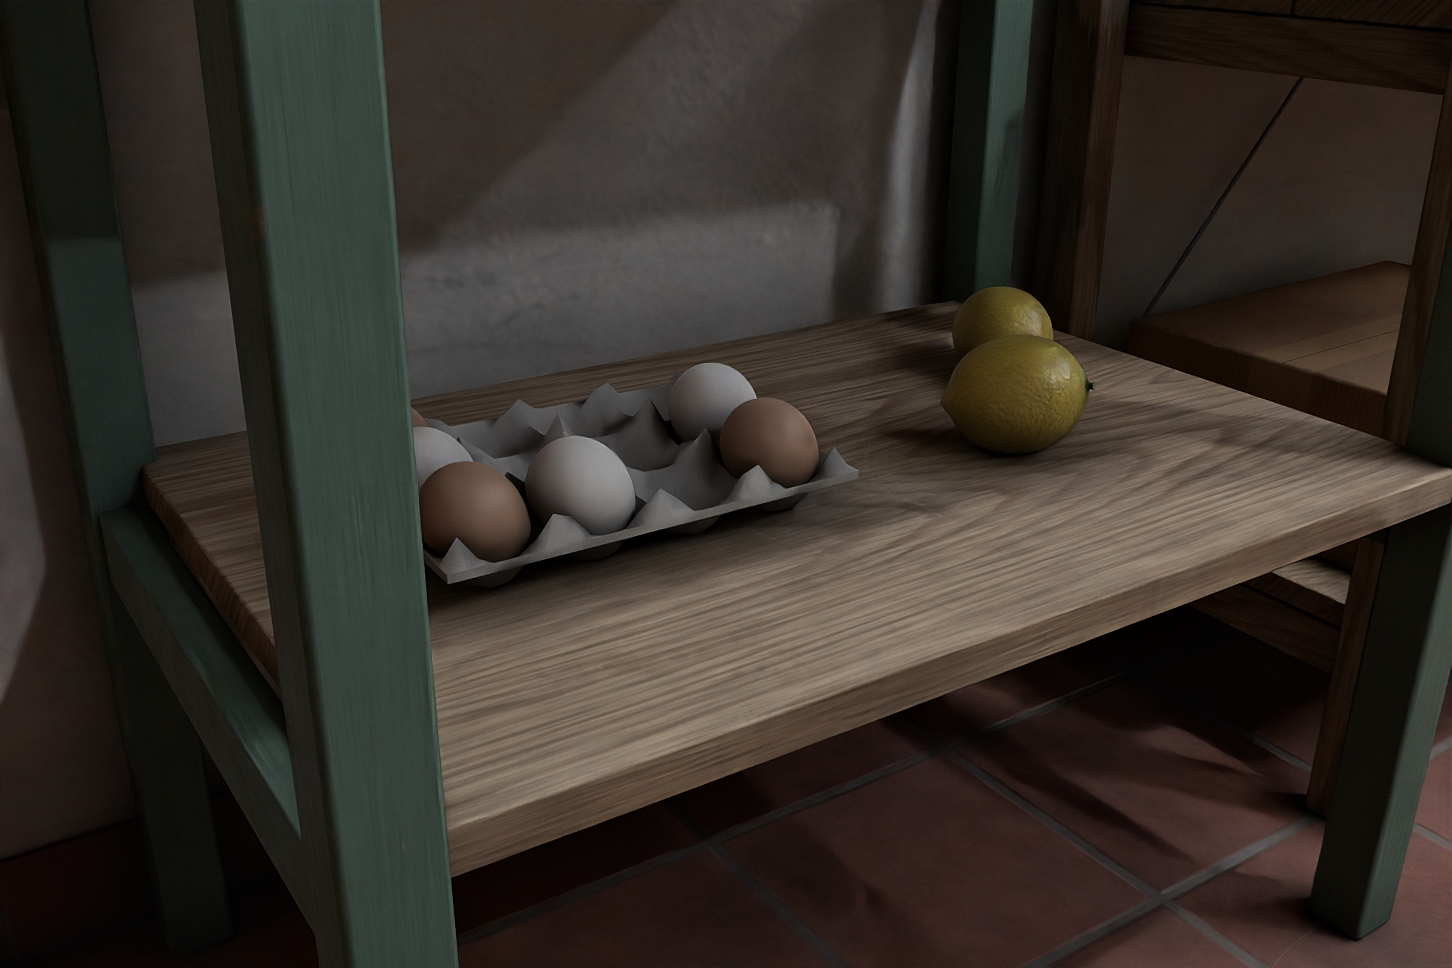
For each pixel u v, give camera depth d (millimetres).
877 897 861
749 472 617
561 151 824
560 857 894
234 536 622
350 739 394
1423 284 800
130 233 706
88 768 785
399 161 771
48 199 636
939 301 1032
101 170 644
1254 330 1048
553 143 819
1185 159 1132
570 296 859
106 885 810
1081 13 966
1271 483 691
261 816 503
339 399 359
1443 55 792
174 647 585
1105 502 667
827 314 977
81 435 679
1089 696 1082
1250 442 743
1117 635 1173
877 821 933
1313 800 940
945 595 576
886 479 691
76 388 670
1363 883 811
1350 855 814
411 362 815
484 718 486
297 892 478
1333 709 912
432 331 816
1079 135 991
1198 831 925
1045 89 1022
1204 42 923
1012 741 1023
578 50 809
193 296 733
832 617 557
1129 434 752
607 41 817
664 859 894
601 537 574
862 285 986
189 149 708
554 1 791
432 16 755
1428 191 786
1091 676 1110
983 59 927
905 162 971
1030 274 1076
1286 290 1158
